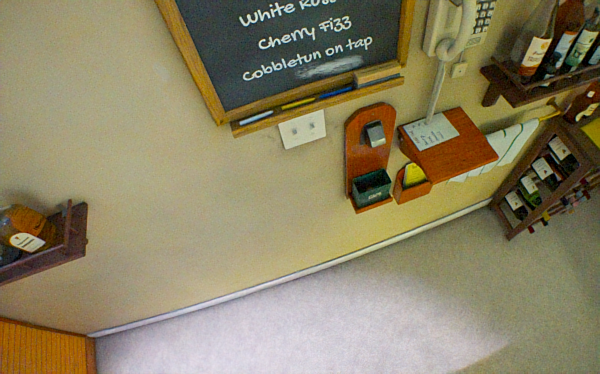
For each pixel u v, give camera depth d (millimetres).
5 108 464
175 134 669
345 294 1724
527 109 1028
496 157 783
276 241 1310
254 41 532
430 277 1689
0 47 380
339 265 1814
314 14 519
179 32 464
